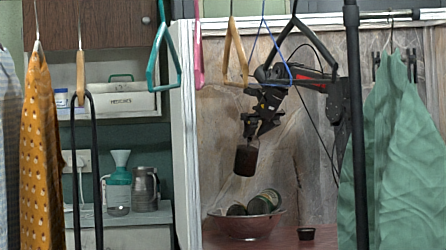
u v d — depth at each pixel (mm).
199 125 3321
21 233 1796
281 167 3320
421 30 3364
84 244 3521
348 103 2808
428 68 3327
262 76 3073
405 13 1996
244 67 1789
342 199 2192
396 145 1822
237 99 3330
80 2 3817
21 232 1796
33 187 1766
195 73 1793
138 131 3988
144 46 3820
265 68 2182
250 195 3311
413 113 1818
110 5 3816
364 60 3351
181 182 2889
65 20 3812
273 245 2970
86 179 3976
